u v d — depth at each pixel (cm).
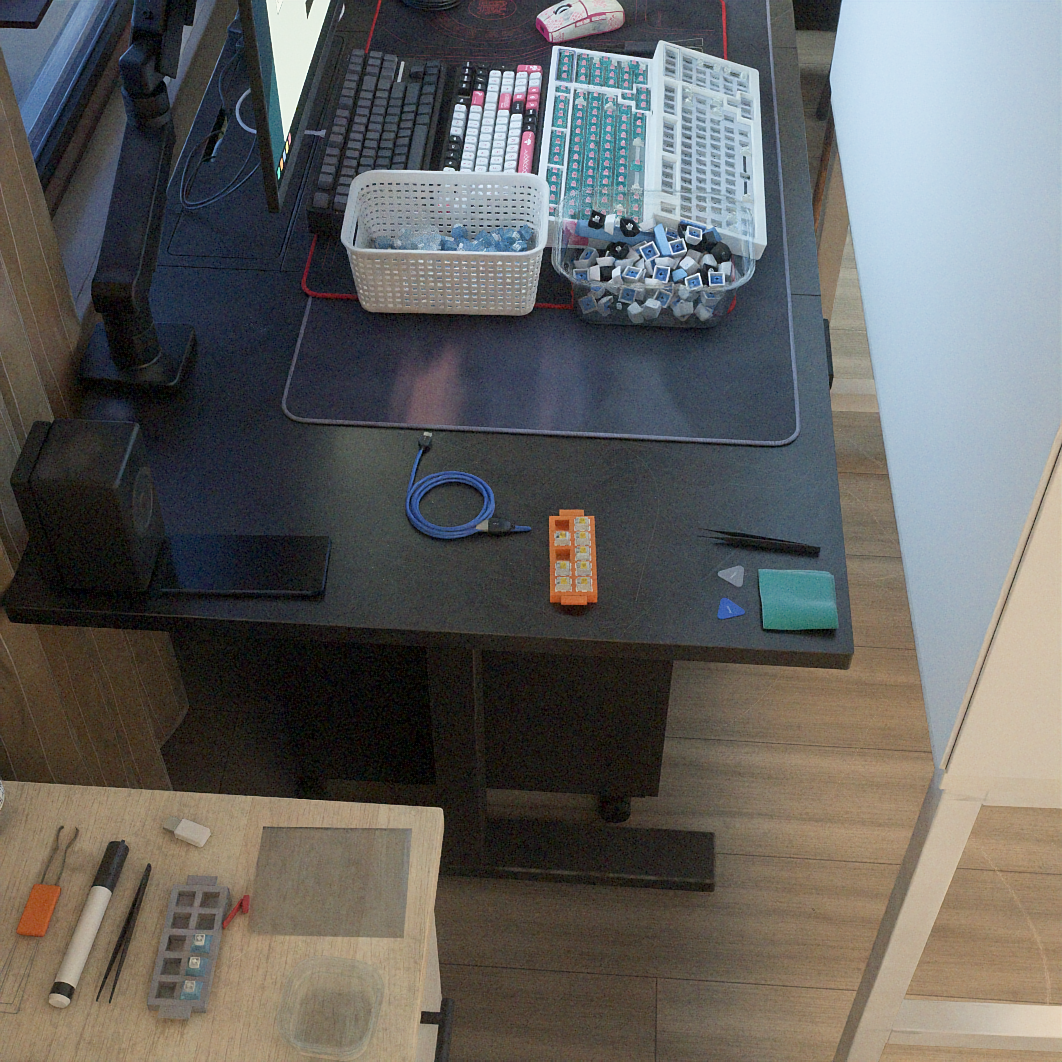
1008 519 113.0
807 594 144.8
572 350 169.0
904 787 218.1
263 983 118.5
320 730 202.7
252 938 121.1
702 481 155.7
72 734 165.5
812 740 223.5
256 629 144.1
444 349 169.1
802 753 222.0
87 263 199.5
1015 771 130.1
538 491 154.7
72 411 171.5
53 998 116.1
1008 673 120.4
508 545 149.7
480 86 199.6
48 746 162.3
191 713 226.7
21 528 152.8
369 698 196.7
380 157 188.1
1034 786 132.7
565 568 145.5
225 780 218.7
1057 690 121.7
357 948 120.5
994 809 215.6
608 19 213.2
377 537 150.4
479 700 183.0
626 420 161.4
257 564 146.8
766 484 155.4
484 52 211.1
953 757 129.1
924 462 141.2
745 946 201.3
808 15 366.0
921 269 145.5
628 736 198.8
